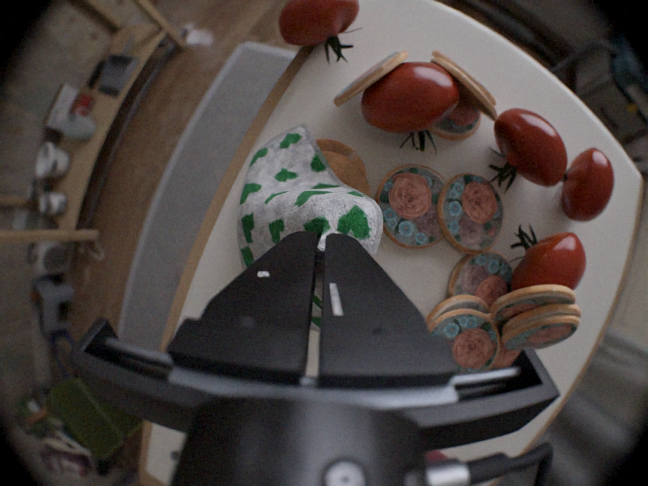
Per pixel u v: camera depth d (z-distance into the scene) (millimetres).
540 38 797
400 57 150
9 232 518
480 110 189
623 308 715
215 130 978
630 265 741
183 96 983
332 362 54
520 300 154
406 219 218
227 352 54
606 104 585
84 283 1103
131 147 1021
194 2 943
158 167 1014
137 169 1024
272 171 207
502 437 231
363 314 78
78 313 1127
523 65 200
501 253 220
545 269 149
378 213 145
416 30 210
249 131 232
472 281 216
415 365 53
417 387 55
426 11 206
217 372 54
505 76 205
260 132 232
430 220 216
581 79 674
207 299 247
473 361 198
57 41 516
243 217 194
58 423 504
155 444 275
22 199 737
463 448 236
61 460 413
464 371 201
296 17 157
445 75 145
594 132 195
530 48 816
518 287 176
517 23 736
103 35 745
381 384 54
